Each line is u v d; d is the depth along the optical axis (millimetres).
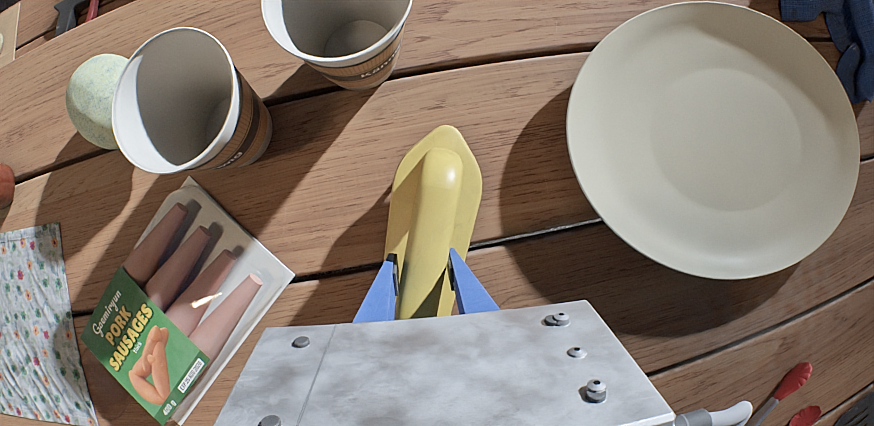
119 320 303
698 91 347
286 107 342
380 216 344
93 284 334
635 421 104
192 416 336
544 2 350
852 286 360
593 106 331
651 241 328
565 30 350
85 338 302
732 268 329
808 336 357
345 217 343
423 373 136
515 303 346
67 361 331
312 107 343
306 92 347
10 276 329
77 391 330
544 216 348
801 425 337
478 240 346
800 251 331
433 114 346
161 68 254
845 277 359
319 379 135
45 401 328
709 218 344
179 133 297
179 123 298
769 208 348
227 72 288
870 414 350
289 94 344
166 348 305
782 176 350
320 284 342
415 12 346
